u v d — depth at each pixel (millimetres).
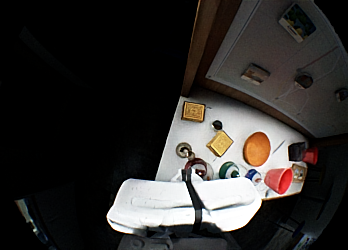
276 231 899
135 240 51
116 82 1271
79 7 297
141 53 1372
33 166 436
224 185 135
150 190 133
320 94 116
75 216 734
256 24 99
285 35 82
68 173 947
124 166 1103
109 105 1214
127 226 84
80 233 661
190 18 1617
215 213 89
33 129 471
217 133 347
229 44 167
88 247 630
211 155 337
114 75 1289
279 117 353
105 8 581
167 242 50
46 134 692
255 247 830
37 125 534
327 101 106
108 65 1208
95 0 382
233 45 165
